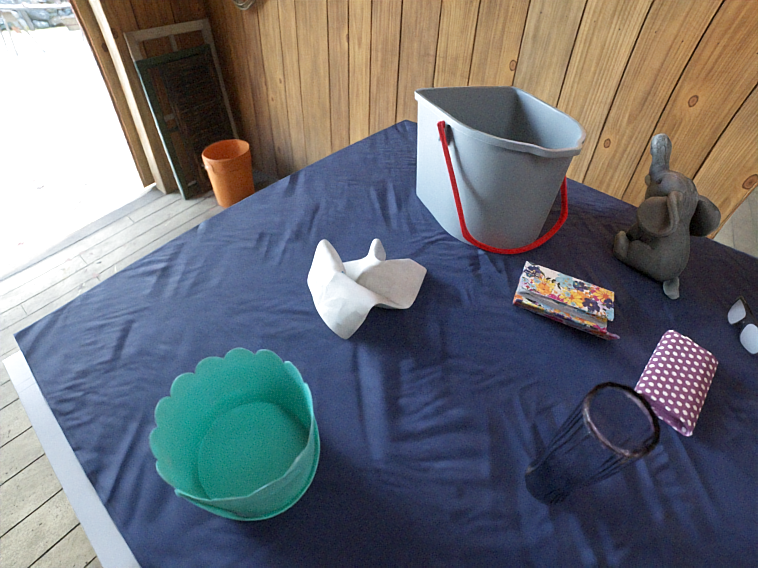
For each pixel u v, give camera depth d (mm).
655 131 1124
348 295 619
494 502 450
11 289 1849
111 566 379
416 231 857
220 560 390
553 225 899
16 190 2628
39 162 2989
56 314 644
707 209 668
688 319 684
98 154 3085
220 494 443
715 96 973
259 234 834
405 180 1021
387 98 1754
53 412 505
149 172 2553
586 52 1127
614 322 676
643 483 460
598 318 663
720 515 430
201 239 818
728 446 496
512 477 473
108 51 1964
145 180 2555
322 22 1712
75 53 6548
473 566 395
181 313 662
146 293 694
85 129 3544
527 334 653
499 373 595
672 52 981
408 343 635
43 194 2584
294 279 735
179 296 692
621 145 1222
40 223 2305
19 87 4772
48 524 1083
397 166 1078
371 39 1620
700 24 914
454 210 802
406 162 1099
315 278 692
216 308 675
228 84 2459
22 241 2158
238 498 341
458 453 499
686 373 568
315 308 684
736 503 441
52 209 2432
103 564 380
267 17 1900
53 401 518
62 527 1079
